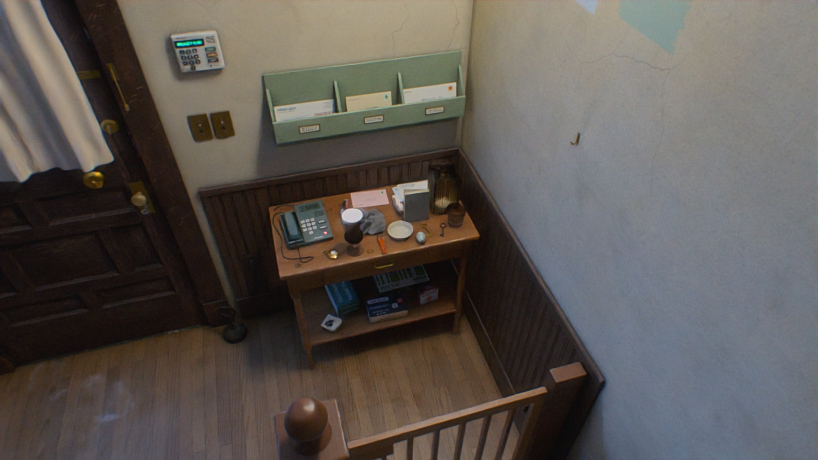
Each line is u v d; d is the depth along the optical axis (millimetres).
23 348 2581
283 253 2198
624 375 1535
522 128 1858
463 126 2428
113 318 2623
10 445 2362
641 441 1515
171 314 2723
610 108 1357
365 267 2261
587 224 1570
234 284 2685
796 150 893
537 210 1868
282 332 2824
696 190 1128
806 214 898
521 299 2135
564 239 1721
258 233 2506
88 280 2421
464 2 2046
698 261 1162
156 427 2435
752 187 991
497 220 2201
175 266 2516
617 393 1590
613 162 1389
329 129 2137
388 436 1613
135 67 1829
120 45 1768
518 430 2451
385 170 2476
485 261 2461
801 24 844
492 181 2219
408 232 2301
